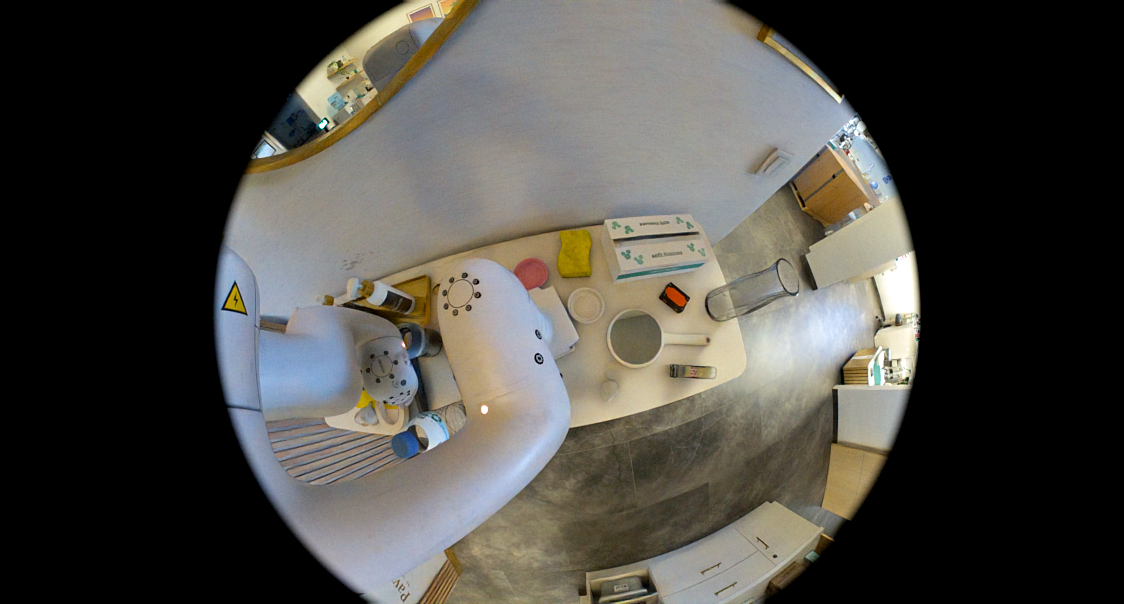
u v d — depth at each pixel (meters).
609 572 0.818
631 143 0.254
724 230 0.570
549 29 0.087
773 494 0.905
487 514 0.061
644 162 0.295
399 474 0.058
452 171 0.246
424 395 0.364
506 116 0.186
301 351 0.086
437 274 0.440
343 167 0.150
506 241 0.455
